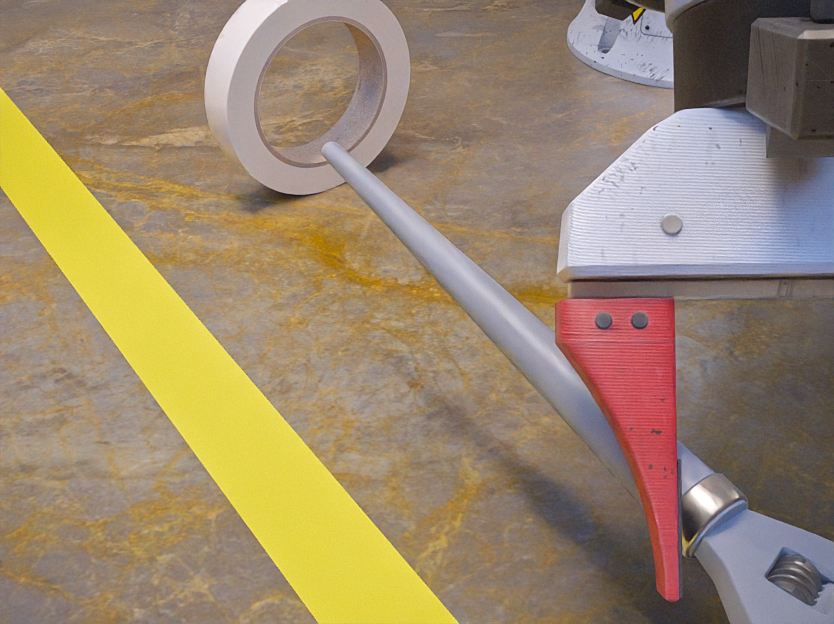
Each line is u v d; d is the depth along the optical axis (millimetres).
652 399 314
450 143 676
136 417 466
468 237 587
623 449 327
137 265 562
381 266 563
